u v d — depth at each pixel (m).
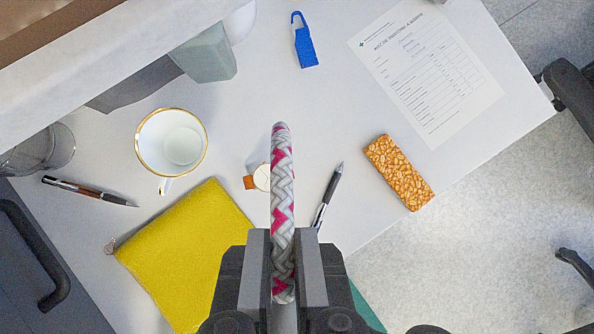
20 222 0.436
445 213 1.493
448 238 1.489
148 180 0.549
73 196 0.542
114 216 0.544
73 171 0.543
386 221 0.568
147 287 0.529
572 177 1.531
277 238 0.114
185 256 0.539
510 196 1.512
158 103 0.555
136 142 0.473
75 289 0.510
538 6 1.555
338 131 0.570
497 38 0.591
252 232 0.116
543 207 1.518
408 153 0.575
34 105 0.084
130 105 0.552
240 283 0.095
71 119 0.546
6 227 0.468
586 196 1.532
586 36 1.562
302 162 0.564
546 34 1.552
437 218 1.490
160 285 0.530
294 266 0.119
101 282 0.539
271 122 0.564
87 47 0.081
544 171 1.525
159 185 0.479
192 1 0.084
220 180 0.556
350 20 0.578
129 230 0.544
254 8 0.534
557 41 1.553
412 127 0.577
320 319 0.083
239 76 0.564
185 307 0.531
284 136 0.133
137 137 0.474
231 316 0.084
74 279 0.521
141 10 0.082
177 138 0.540
